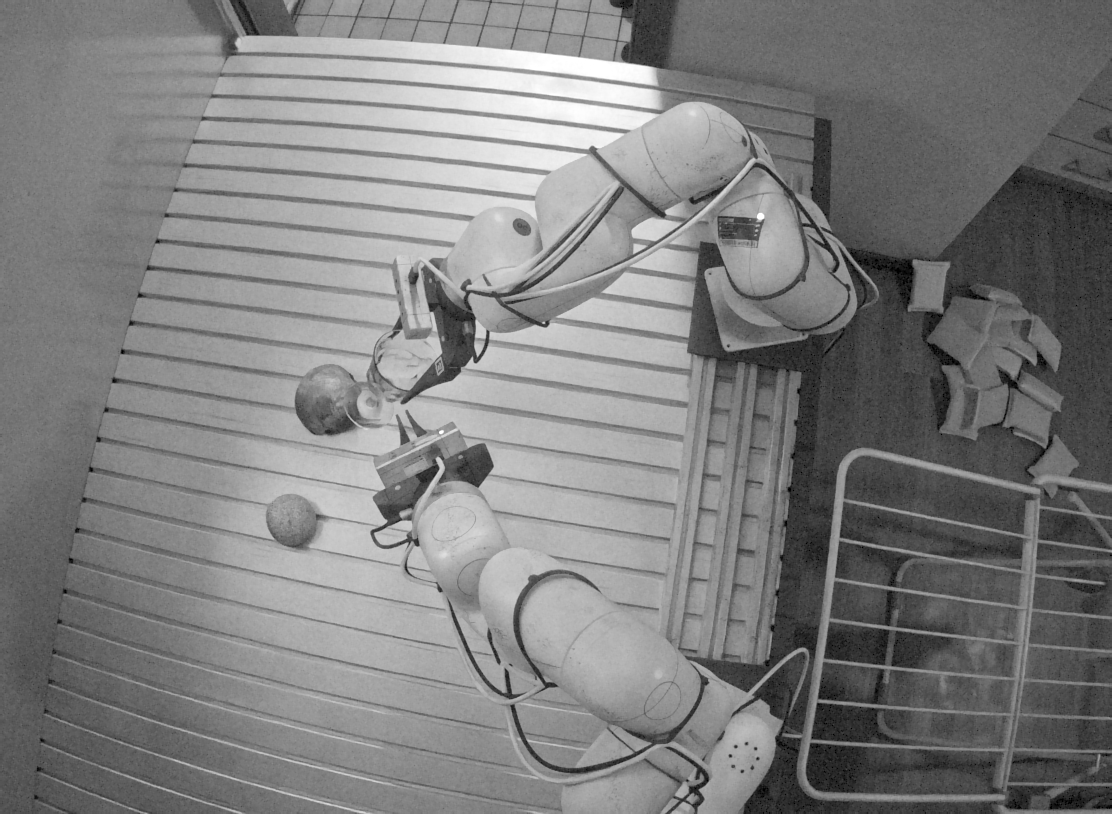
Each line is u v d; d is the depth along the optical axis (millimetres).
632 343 1210
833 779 1875
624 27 2441
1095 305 2176
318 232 1270
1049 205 2263
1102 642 1927
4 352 935
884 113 1574
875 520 2038
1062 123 1960
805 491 1152
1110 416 2088
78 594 1143
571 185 731
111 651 1109
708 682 603
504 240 776
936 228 1960
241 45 1377
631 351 1207
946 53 1346
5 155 858
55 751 1068
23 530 1020
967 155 1632
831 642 1964
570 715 1079
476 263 783
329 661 1115
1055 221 2249
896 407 2112
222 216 1283
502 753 1068
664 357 1203
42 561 1073
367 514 1155
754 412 1180
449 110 1326
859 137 1677
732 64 1540
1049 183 2281
